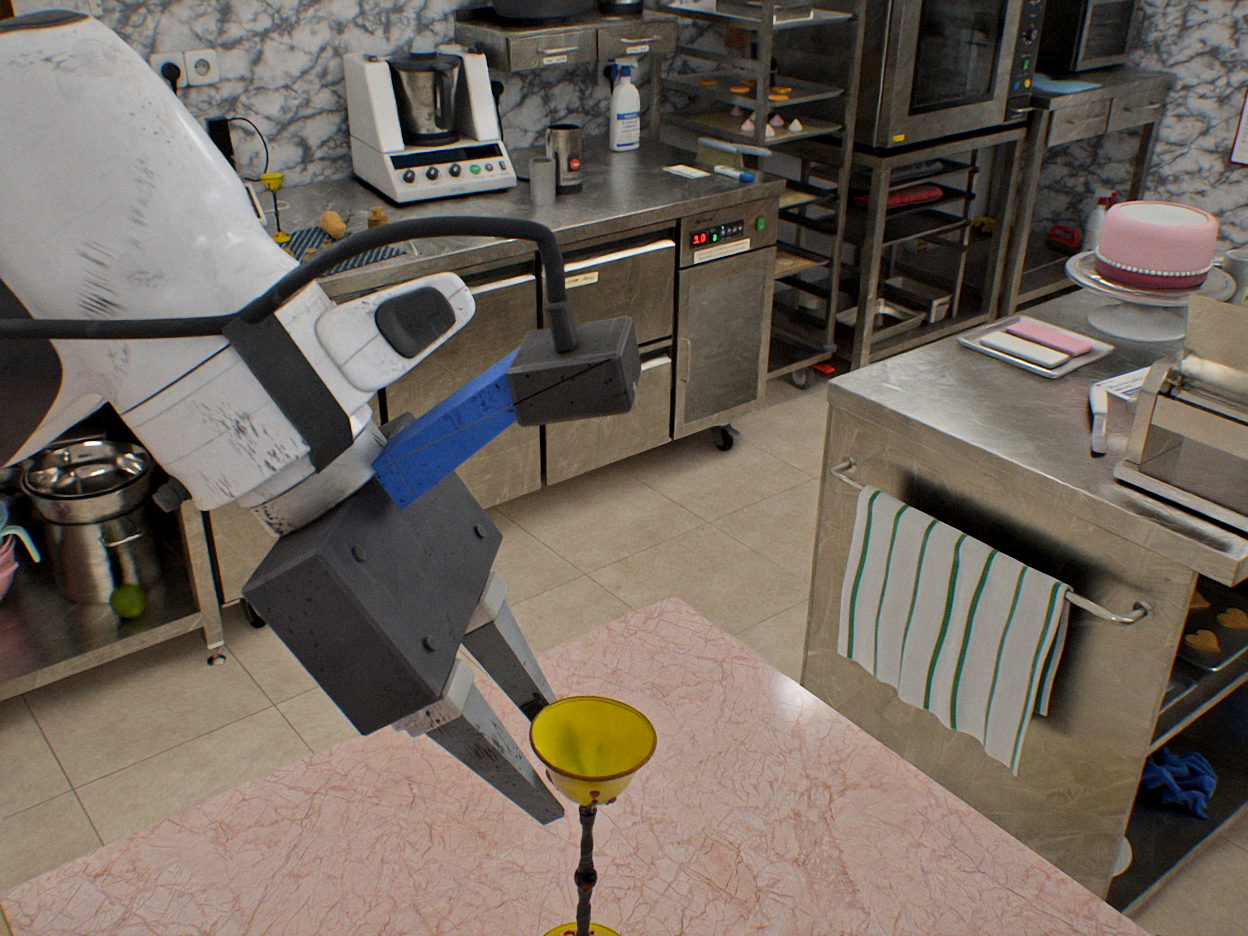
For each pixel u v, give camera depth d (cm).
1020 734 175.1
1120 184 466.6
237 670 270.1
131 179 39.7
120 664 271.6
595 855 102.9
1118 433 176.8
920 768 203.2
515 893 99.2
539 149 353.4
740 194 317.5
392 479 45.8
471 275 278.3
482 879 100.5
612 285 303.3
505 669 53.2
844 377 193.9
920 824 106.4
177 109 42.1
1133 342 208.0
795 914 97.5
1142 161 450.4
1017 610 168.4
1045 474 165.5
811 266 375.4
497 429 44.1
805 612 291.6
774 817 107.0
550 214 295.1
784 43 370.5
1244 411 153.3
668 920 96.9
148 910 97.4
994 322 215.9
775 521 329.4
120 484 255.0
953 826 106.2
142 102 40.6
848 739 116.2
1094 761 173.4
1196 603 203.2
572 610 291.6
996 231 416.7
